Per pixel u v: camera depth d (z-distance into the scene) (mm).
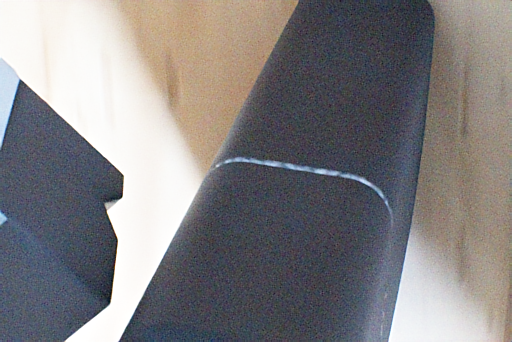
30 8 119
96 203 76
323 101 86
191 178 123
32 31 120
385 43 96
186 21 116
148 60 119
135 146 123
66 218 72
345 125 82
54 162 75
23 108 75
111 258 73
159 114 121
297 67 91
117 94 121
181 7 116
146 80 120
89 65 120
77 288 69
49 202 71
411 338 126
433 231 121
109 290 71
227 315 62
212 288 64
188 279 64
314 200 73
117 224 127
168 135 122
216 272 65
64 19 119
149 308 62
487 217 119
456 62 113
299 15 102
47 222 70
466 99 114
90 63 120
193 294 63
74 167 76
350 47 95
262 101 85
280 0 114
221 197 72
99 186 77
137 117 122
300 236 69
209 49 117
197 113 120
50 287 69
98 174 78
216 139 121
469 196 118
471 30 111
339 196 74
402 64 94
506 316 123
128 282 130
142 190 125
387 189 77
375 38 97
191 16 116
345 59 93
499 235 119
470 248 121
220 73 118
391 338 127
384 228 74
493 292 122
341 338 62
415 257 122
